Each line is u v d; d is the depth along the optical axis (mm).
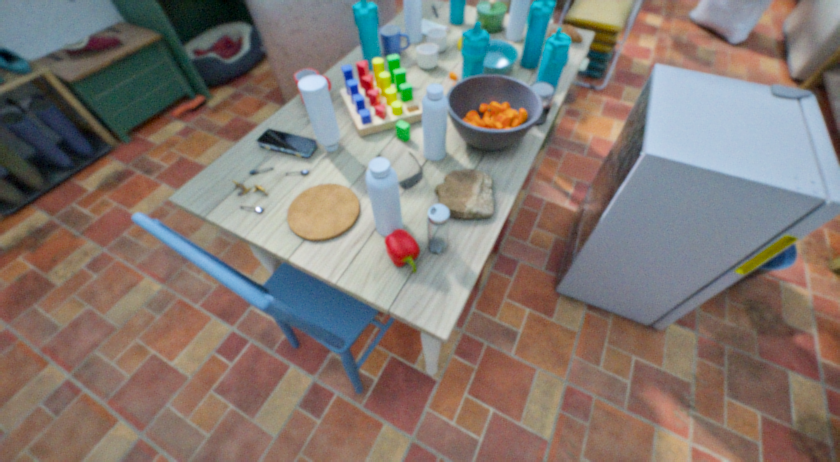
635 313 1467
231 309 1574
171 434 1286
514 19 1404
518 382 1381
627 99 2490
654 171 948
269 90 2601
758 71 2689
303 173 1011
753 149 922
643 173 966
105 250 1772
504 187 979
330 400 1349
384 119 1111
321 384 1384
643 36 3033
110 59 2002
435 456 1238
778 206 879
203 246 1778
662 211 1033
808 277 1643
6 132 2022
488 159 1047
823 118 2344
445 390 1366
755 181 857
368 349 1267
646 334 1489
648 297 1354
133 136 2299
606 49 2435
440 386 1375
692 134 959
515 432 1280
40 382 1398
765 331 1490
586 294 1512
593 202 1424
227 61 2622
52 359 1451
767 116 1003
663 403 1332
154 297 1613
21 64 1799
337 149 1080
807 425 1283
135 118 2247
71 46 2000
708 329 1500
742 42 2955
